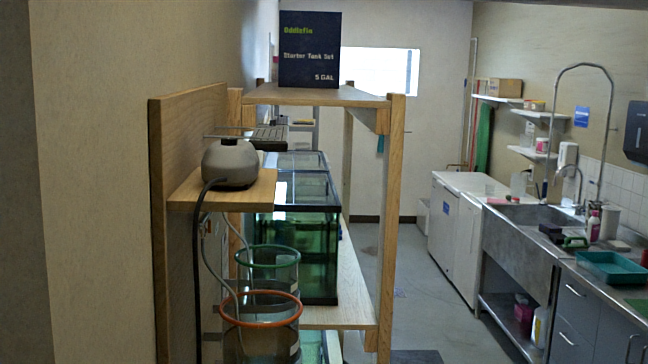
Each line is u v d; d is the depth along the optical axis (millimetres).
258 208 694
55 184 399
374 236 6196
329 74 2074
